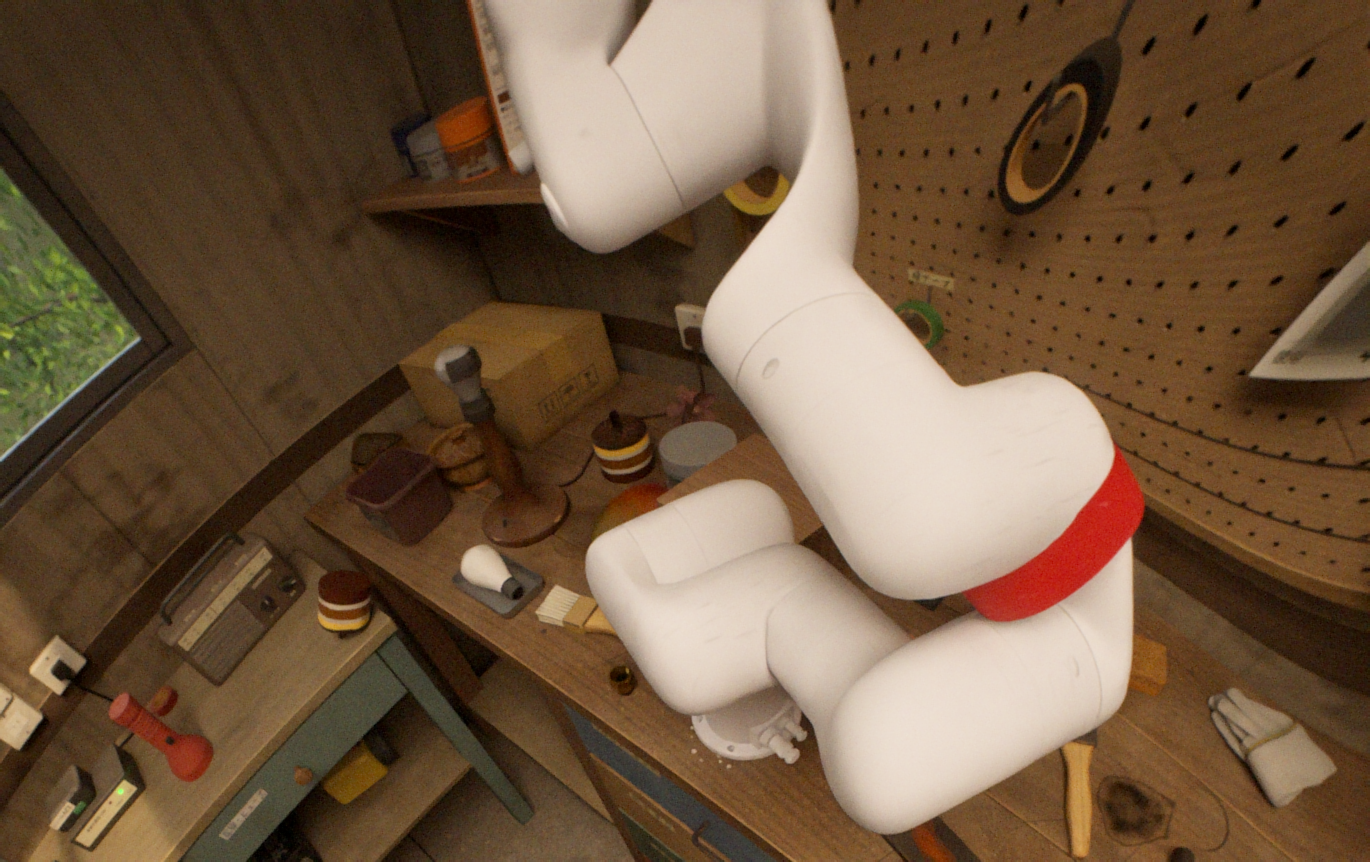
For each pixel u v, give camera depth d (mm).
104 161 629
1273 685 608
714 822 871
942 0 402
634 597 460
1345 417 406
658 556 497
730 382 265
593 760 1109
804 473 252
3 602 831
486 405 792
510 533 964
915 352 212
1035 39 387
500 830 1788
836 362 215
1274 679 602
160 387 816
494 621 928
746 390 254
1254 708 592
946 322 580
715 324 242
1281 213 372
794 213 207
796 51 201
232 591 1037
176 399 850
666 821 1067
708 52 212
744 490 497
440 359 717
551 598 892
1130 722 664
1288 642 558
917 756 292
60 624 943
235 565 1024
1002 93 406
